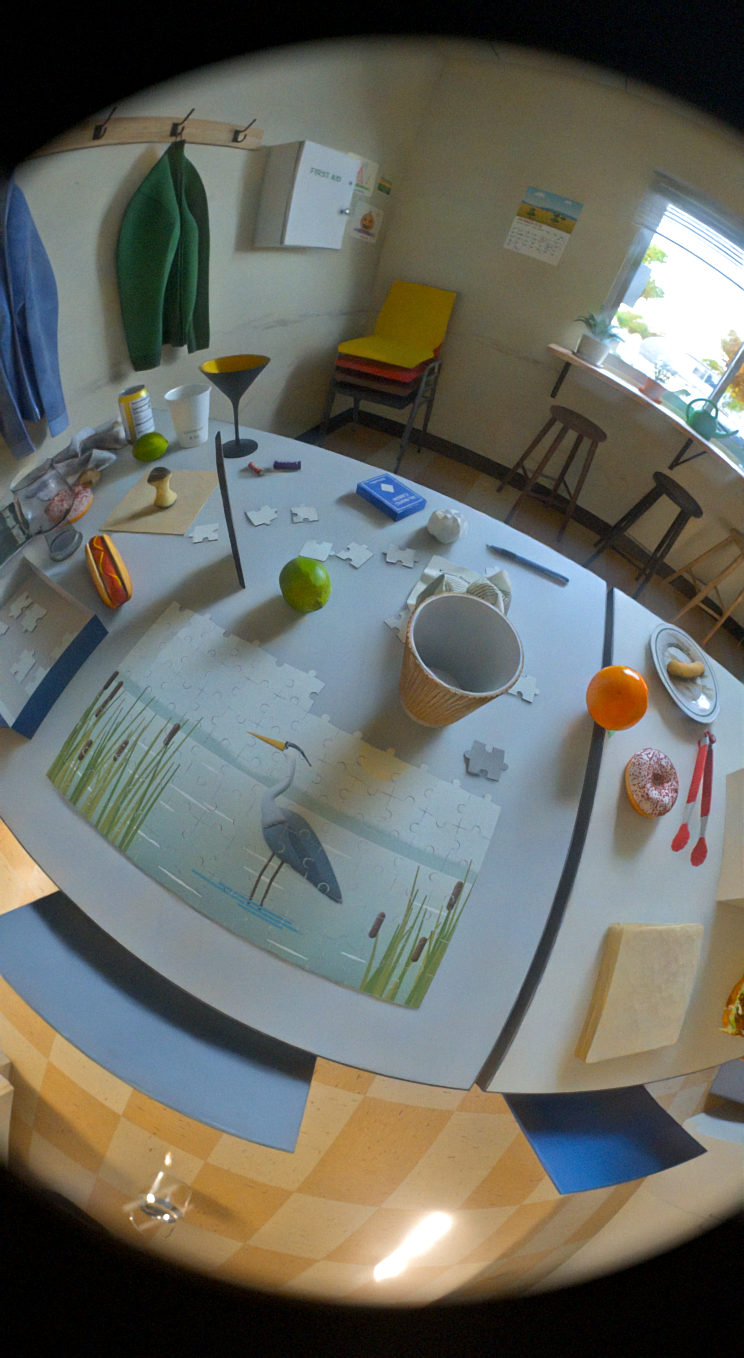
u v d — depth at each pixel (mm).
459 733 377
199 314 645
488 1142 467
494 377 1563
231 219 435
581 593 538
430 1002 240
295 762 325
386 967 250
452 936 274
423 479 1884
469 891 298
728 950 287
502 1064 209
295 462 530
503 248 914
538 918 296
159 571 392
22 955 132
